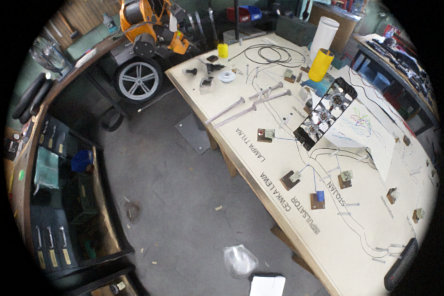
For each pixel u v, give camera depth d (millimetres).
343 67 429
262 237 895
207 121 346
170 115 1403
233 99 380
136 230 968
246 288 742
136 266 837
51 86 686
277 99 370
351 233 213
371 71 1599
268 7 1422
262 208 981
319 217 241
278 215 255
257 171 295
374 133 297
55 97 665
